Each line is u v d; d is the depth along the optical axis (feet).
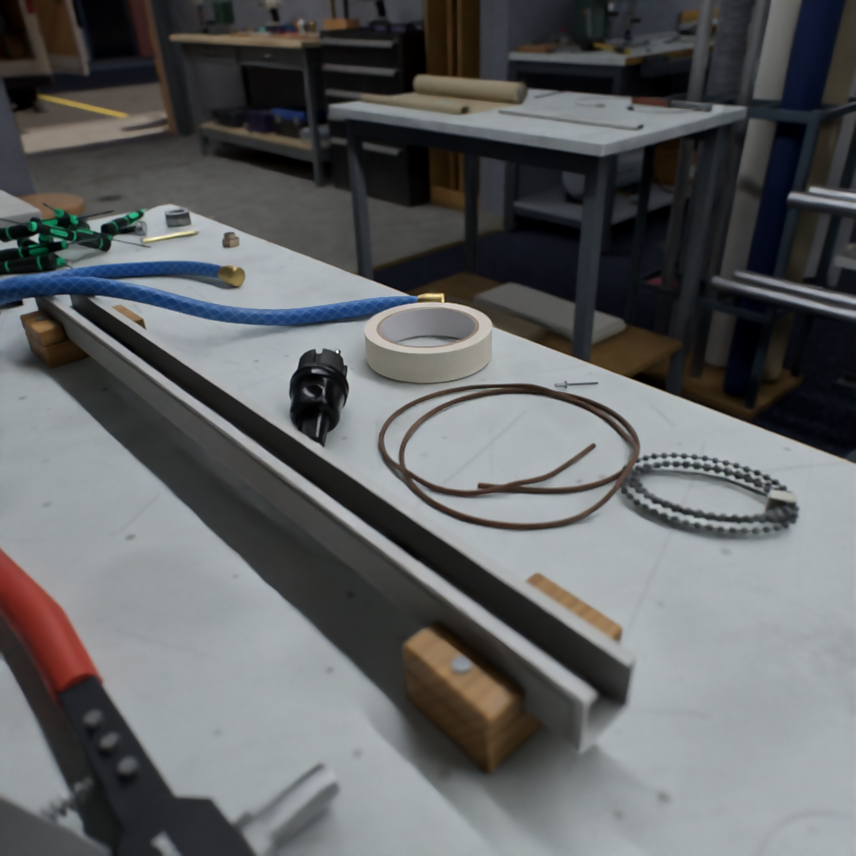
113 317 1.930
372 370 1.909
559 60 10.950
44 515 1.422
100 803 0.912
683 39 12.457
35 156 20.628
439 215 14.079
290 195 15.845
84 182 17.613
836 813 0.870
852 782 0.902
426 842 0.856
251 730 0.993
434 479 1.479
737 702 1.005
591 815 0.877
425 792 0.908
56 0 24.273
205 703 1.033
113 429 1.695
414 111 6.624
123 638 1.143
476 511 1.385
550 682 0.863
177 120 22.709
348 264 11.785
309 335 2.115
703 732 0.967
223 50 17.188
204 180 17.382
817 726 0.969
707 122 5.811
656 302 9.966
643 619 1.139
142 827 0.809
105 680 1.075
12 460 1.596
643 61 10.439
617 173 12.135
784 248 6.410
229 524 1.378
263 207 15.051
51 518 1.413
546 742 0.962
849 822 0.860
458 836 0.861
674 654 1.079
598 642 0.899
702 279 7.666
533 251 12.020
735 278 6.439
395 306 2.187
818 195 5.473
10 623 1.122
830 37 5.761
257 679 1.066
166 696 1.046
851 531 1.300
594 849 0.843
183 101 22.417
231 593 1.220
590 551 1.278
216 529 1.366
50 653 1.037
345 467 1.246
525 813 0.881
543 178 13.285
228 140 18.664
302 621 1.160
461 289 8.632
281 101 19.427
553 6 11.896
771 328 6.812
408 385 1.830
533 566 1.250
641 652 1.084
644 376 8.023
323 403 1.575
